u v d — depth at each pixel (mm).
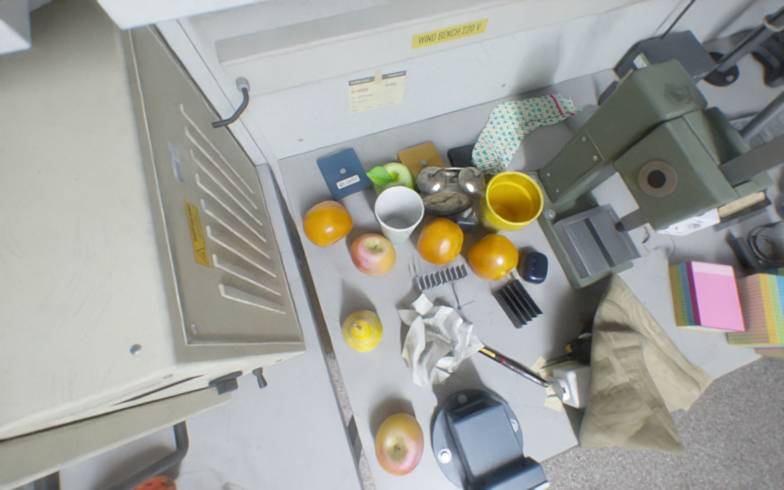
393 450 448
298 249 943
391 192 516
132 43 269
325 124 585
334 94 526
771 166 307
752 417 1404
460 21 432
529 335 560
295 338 472
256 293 369
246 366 348
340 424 504
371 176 549
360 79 515
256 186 554
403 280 575
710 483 1320
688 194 361
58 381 181
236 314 295
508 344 553
